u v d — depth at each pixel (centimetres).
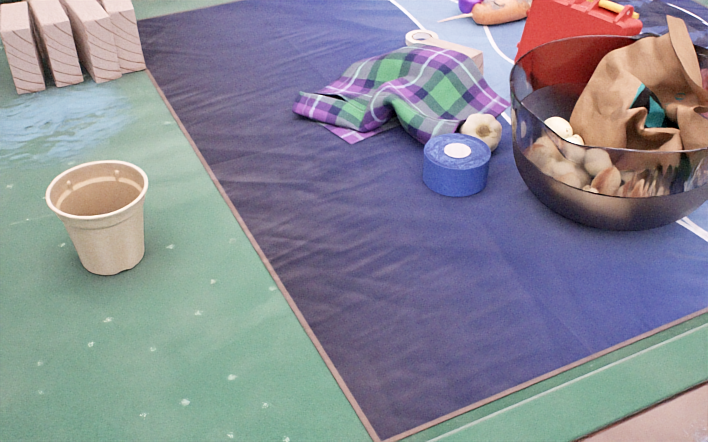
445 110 102.2
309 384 69.2
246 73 112.6
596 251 82.5
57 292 78.4
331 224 86.2
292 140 99.1
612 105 86.2
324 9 129.2
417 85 103.5
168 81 110.9
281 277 79.7
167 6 130.8
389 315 75.5
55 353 72.2
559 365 70.6
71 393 68.6
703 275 79.5
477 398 67.8
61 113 104.4
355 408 67.0
